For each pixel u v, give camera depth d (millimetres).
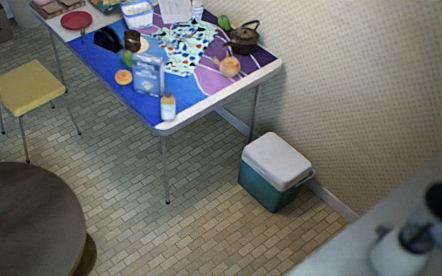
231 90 2098
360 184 2295
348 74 1974
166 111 1921
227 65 2090
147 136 2950
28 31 3706
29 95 2536
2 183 2201
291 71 2271
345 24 1837
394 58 1727
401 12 1587
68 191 2167
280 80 2379
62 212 2091
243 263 2365
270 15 2179
